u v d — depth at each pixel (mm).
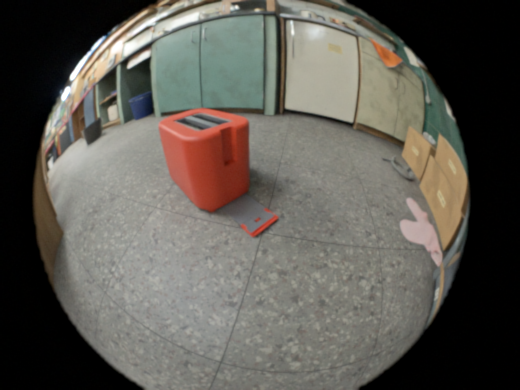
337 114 997
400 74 495
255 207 440
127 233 373
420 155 554
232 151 383
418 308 150
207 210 442
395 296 225
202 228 399
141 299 250
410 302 187
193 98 1080
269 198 475
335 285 286
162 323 221
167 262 326
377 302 233
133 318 210
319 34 607
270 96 991
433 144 441
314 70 835
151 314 230
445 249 229
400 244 332
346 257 332
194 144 314
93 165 703
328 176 557
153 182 535
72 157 1019
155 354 157
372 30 405
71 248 281
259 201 467
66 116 1515
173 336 205
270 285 299
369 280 279
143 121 1242
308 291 284
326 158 650
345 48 618
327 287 286
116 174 592
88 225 372
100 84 1014
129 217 415
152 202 462
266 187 510
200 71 932
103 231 366
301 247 360
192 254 346
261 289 293
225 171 385
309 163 615
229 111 1166
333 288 282
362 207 446
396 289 239
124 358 98
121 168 626
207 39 731
